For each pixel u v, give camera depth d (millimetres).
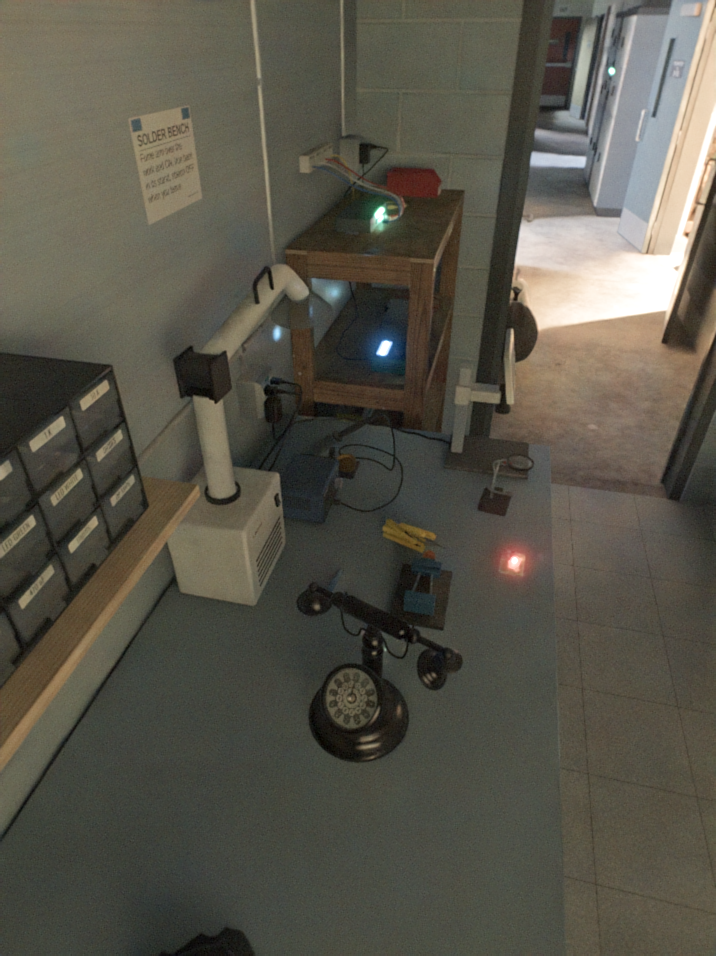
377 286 2653
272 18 1447
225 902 831
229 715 1057
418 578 1281
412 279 1675
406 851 882
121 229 992
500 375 3977
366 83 2224
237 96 1326
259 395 1534
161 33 1026
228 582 1216
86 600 659
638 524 2776
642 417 3544
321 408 2373
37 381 634
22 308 808
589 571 2537
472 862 870
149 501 797
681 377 3949
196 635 1197
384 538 1424
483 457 1664
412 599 1200
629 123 6710
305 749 1007
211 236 1297
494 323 2622
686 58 5259
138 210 1030
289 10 1539
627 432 3413
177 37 1073
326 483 1437
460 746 1011
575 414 3573
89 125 886
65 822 915
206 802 938
